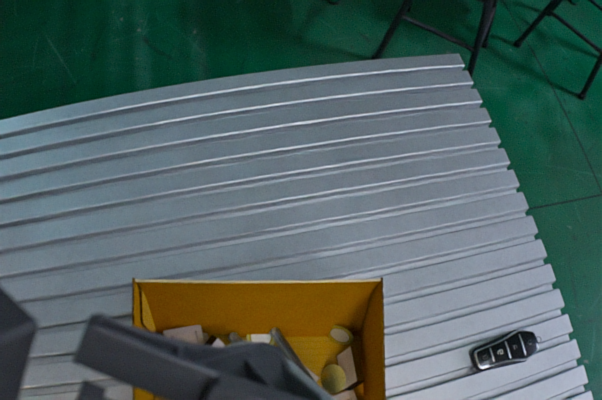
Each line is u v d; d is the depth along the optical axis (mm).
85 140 582
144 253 528
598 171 1528
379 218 561
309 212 557
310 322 474
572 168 1522
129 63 1557
